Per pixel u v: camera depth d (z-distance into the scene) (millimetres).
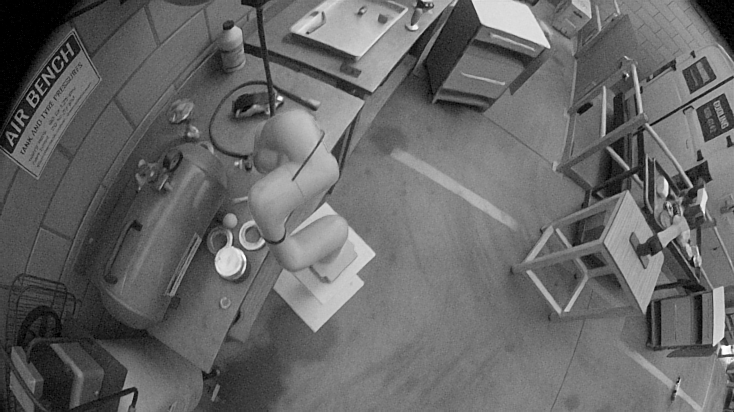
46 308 491
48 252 545
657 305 2311
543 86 2474
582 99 2243
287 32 1049
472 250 2046
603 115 1855
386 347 1851
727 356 2669
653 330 2259
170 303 819
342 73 1067
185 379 1157
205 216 751
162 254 662
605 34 2146
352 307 1842
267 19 1022
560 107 2477
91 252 772
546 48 1523
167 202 654
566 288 2180
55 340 425
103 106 546
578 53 2646
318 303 1794
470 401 1910
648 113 2466
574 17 2441
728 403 3115
